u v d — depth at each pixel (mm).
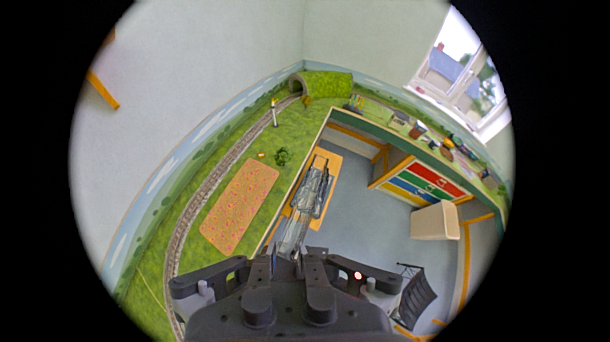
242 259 72
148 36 115
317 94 768
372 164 1492
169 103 277
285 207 474
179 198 397
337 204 1217
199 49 270
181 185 410
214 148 531
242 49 423
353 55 742
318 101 770
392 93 787
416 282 496
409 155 716
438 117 646
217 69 380
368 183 1342
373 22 469
